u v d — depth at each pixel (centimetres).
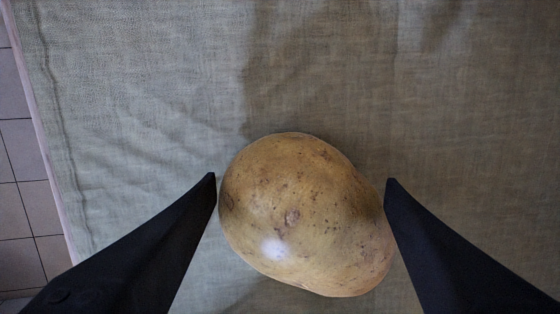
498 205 22.7
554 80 20.2
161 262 9.4
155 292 9.0
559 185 22.9
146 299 8.5
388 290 23.6
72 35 15.8
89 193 18.3
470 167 21.3
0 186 100.6
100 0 15.5
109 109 17.1
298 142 14.1
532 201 23.0
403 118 19.5
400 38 18.0
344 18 17.3
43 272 111.3
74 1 15.4
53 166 17.5
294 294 22.6
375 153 20.0
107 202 18.6
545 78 20.1
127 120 17.4
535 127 20.9
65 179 17.9
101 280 7.7
